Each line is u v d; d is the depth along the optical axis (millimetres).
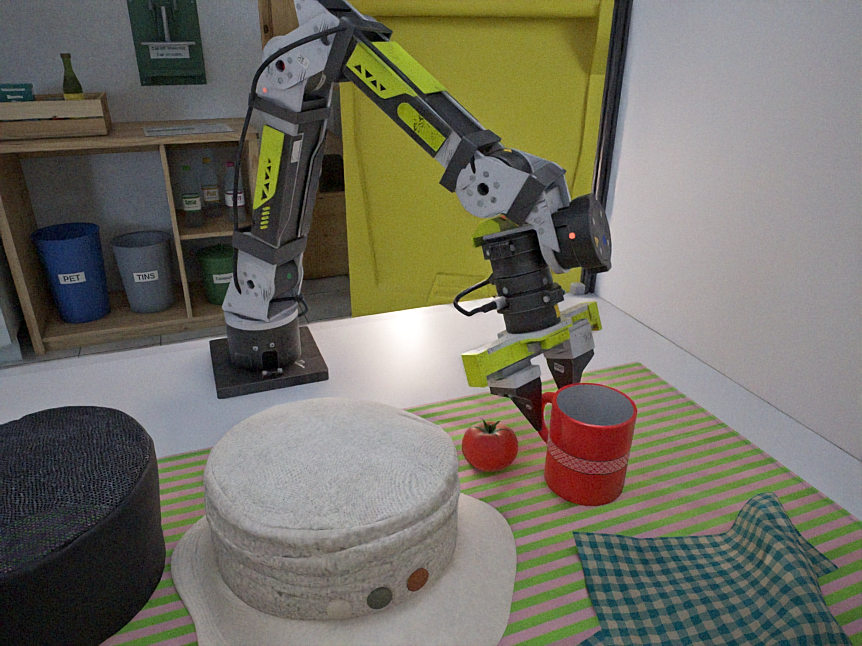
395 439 476
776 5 696
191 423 733
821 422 721
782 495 629
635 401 785
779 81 707
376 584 441
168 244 2591
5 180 2257
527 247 593
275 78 638
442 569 484
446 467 467
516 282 604
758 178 752
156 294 2603
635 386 818
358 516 425
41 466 465
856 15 616
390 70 580
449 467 468
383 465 453
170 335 2600
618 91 958
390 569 439
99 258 2516
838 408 698
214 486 456
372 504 431
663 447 700
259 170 693
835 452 696
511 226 630
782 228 732
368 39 609
